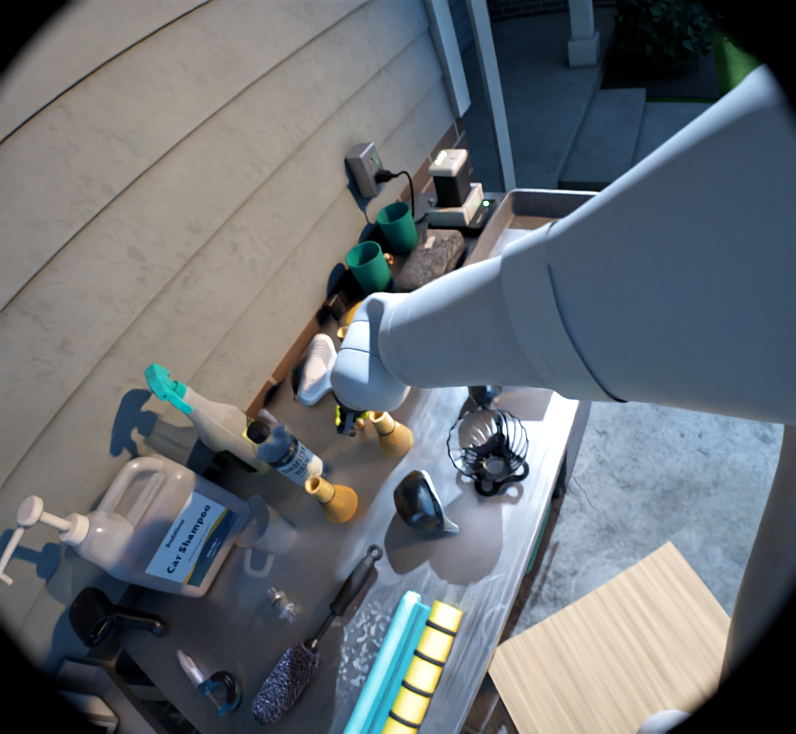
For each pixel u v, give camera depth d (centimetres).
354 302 101.1
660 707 44.0
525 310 14.2
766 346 7.9
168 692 59.0
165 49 57.8
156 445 71.4
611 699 47.1
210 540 67.0
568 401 67.8
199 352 74.6
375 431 76.8
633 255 10.0
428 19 111.6
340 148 94.7
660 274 9.5
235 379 83.1
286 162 83.2
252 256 80.5
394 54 102.5
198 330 73.8
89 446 61.1
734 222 7.6
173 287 68.8
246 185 75.6
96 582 64.7
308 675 52.6
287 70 77.9
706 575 108.4
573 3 258.2
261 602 64.2
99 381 61.2
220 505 68.0
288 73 78.2
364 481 71.5
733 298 8.2
